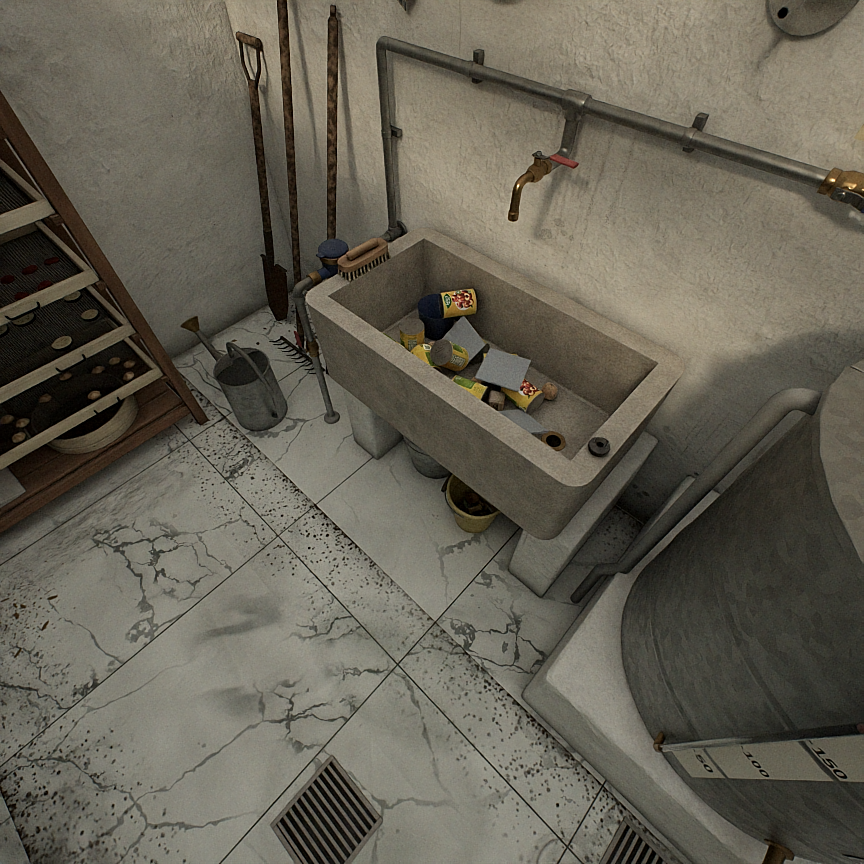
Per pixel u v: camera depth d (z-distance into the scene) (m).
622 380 1.231
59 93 1.384
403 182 1.471
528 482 1.023
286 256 2.291
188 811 1.196
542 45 0.958
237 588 1.530
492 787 1.223
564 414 1.339
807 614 0.542
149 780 1.234
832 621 0.510
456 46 1.086
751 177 0.850
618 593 1.161
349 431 1.902
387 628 1.455
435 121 1.251
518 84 0.990
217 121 1.734
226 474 1.785
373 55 1.262
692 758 0.853
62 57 1.347
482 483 1.192
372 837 1.165
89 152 1.511
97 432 1.644
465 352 1.392
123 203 1.660
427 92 1.214
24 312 1.262
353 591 1.523
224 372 1.816
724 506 0.777
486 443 1.046
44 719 1.316
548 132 1.057
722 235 0.939
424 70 1.182
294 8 1.357
